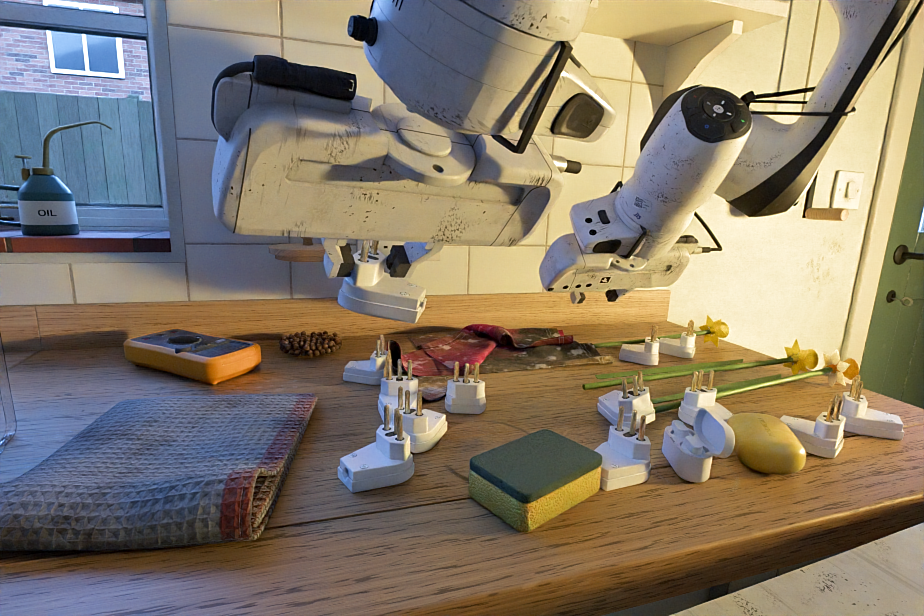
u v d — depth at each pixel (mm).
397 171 248
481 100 206
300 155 228
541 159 291
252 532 330
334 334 763
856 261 1194
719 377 690
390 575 304
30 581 287
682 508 383
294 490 389
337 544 330
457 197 292
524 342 816
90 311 711
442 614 285
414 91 206
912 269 1273
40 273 692
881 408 596
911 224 1235
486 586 298
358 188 259
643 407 511
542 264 656
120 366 650
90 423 487
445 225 305
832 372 662
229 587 290
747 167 525
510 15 180
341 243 298
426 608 282
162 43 682
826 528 379
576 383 648
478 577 305
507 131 227
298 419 481
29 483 331
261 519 335
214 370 584
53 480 338
